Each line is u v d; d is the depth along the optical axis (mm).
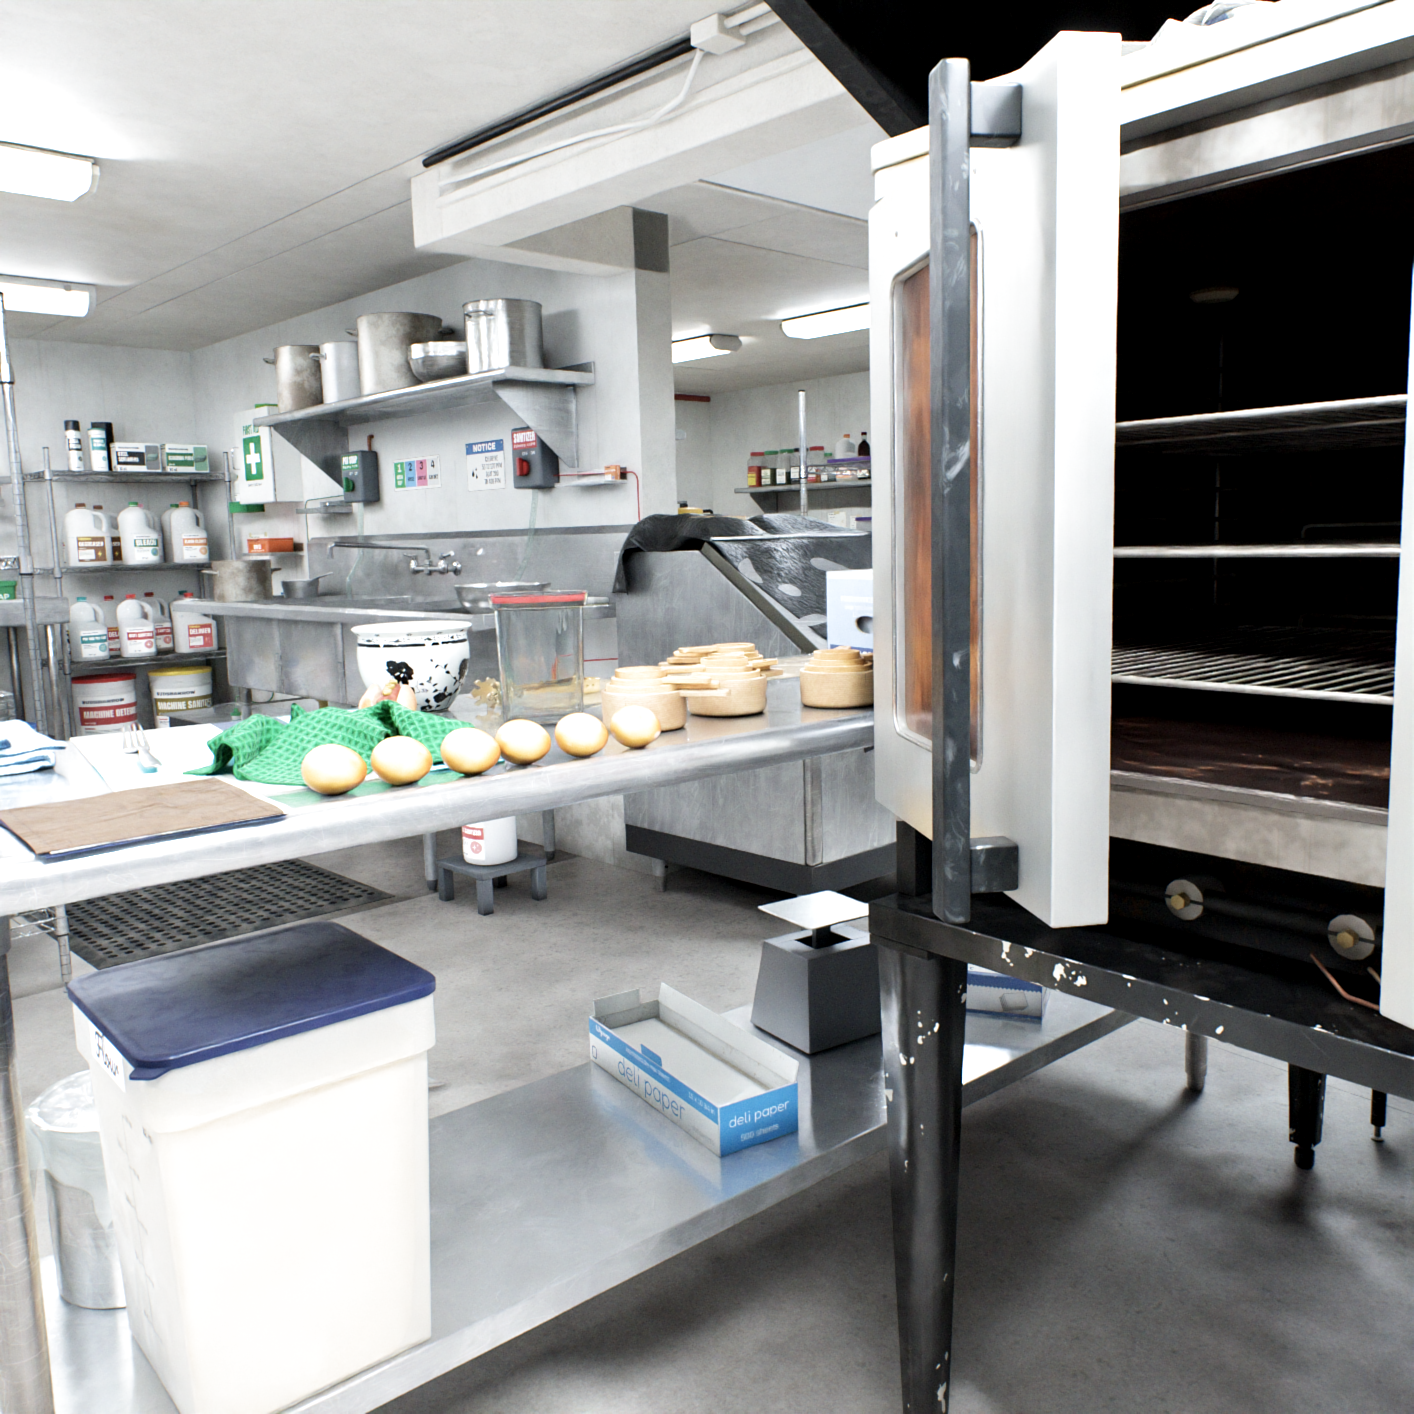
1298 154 1004
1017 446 956
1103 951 1221
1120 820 1200
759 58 2461
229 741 1166
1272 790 1098
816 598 3463
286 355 4876
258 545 5630
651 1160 1682
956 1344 1692
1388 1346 1663
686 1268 1886
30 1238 1056
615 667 4098
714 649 1681
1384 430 1373
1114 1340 1691
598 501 4066
